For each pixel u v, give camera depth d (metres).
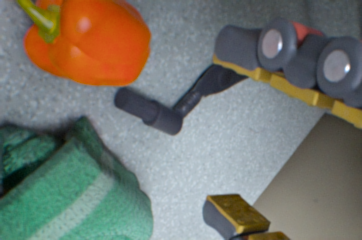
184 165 0.515
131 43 0.312
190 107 0.457
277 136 0.647
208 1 0.440
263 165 0.651
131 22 0.307
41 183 0.316
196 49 0.454
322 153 0.725
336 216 0.653
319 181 0.696
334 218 0.652
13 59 0.321
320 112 0.719
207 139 0.527
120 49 0.308
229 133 0.556
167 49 0.425
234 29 0.135
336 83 0.105
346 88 0.104
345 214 0.650
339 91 0.105
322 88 0.109
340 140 0.728
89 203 0.341
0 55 0.313
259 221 0.171
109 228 0.357
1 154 0.311
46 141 0.339
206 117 0.510
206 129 0.518
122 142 0.430
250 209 0.178
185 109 0.452
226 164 0.578
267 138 0.628
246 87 0.543
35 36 0.306
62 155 0.327
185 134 0.494
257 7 0.499
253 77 0.130
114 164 0.403
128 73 0.328
